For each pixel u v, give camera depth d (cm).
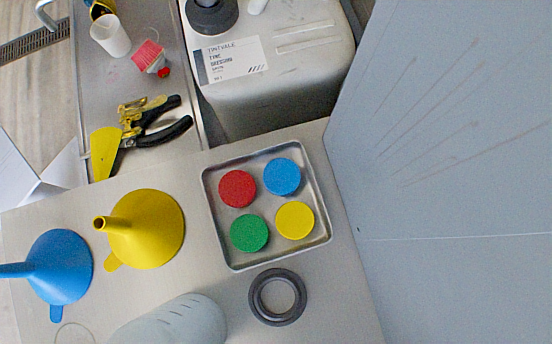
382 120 20.9
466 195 13.8
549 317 9.8
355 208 34.1
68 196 40.8
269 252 38.8
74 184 132.4
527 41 8.1
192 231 39.7
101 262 39.1
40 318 37.7
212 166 39.1
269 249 38.8
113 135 60.5
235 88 44.6
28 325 37.5
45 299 36.7
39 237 38.5
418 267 21.5
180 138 63.1
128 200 37.6
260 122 57.9
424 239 19.5
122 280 38.6
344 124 29.6
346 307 37.6
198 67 44.6
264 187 40.3
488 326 14.1
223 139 77.5
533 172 9.4
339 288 38.1
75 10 70.1
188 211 40.2
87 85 66.0
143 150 62.7
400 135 18.9
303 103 54.3
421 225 19.3
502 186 11.2
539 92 8.3
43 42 150.1
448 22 11.5
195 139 63.0
